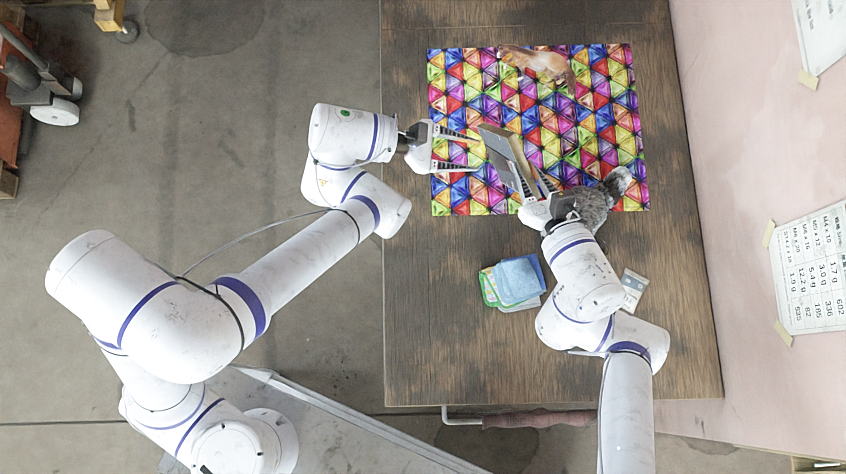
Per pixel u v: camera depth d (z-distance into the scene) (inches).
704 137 60.88
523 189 51.29
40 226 97.44
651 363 47.54
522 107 65.30
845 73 40.88
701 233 62.04
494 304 59.80
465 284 60.73
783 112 47.82
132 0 107.36
